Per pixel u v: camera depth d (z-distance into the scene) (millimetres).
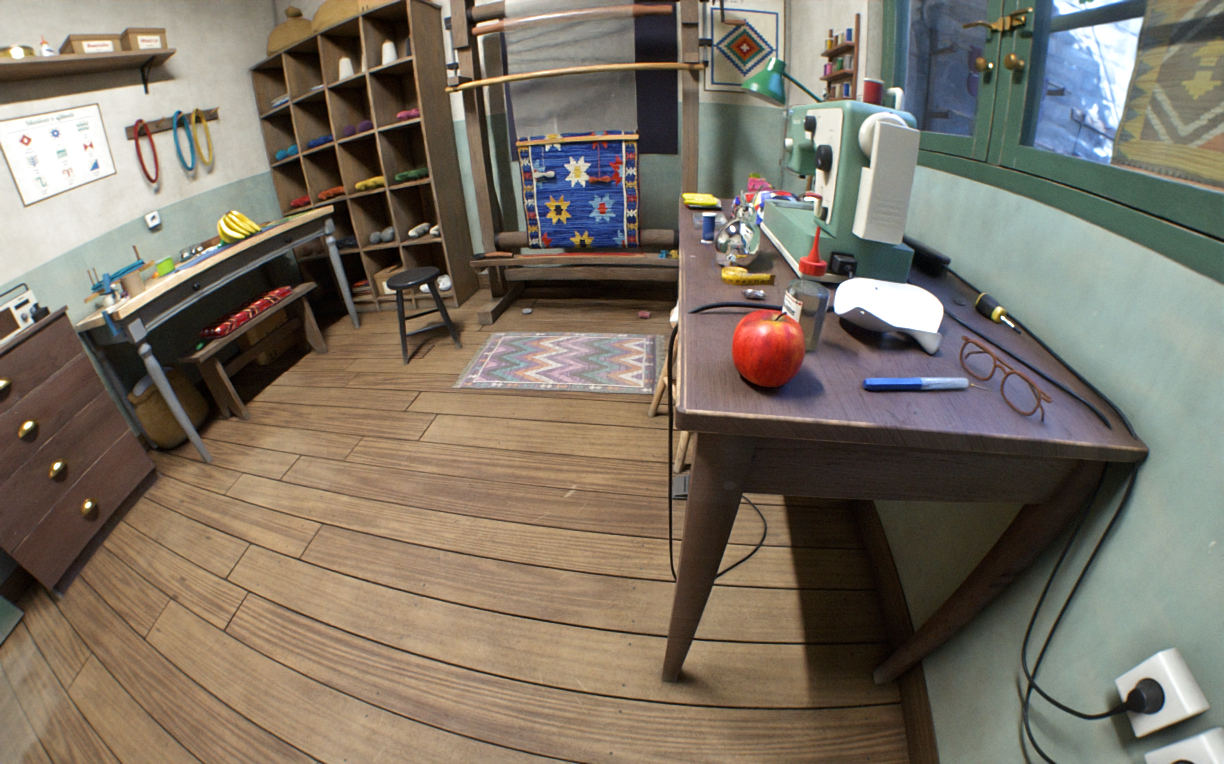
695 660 850
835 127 440
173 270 1342
